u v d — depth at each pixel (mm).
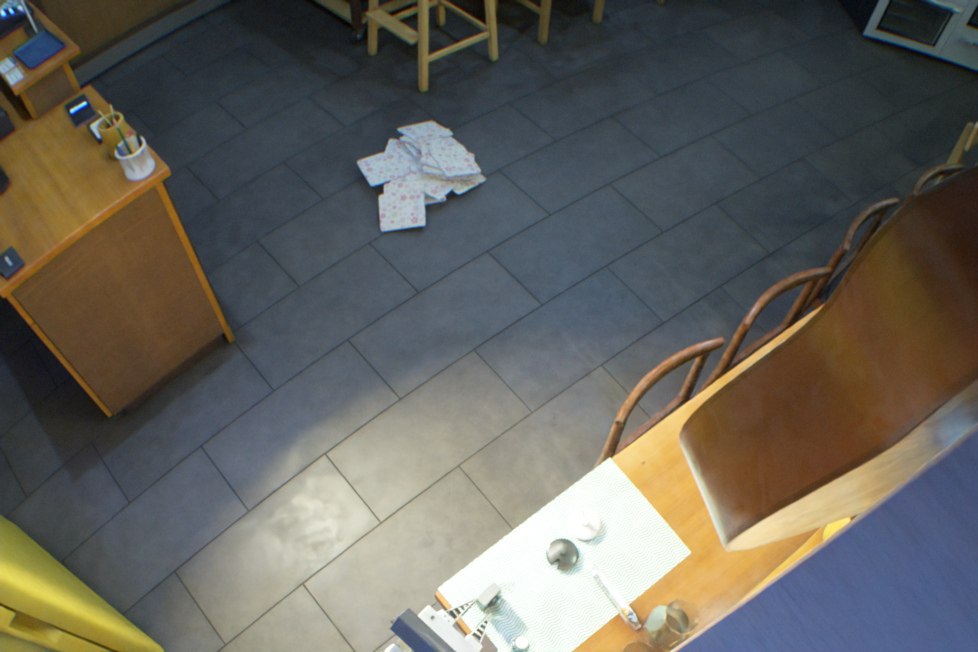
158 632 2449
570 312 2654
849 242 1969
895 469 577
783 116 2876
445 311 2646
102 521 2507
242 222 2711
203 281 2236
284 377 2597
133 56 2916
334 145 2782
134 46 2867
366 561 2495
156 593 2469
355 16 2697
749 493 603
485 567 1733
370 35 2762
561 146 2794
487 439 2567
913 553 315
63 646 1801
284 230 2704
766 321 2670
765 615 486
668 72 2901
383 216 2683
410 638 1078
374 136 2791
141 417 2570
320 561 2493
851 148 2860
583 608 1722
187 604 2465
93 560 2485
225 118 2816
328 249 2688
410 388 2594
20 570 1670
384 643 2455
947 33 2769
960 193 329
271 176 2752
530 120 2818
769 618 483
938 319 370
